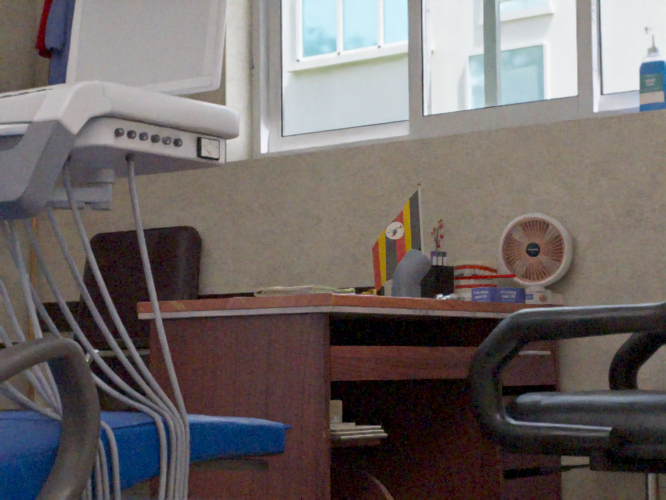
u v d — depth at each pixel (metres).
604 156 3.850
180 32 2.821
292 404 3.183
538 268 3.860
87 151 2.533
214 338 3.329
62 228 5.084
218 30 2.772
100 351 4.257
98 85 2.431
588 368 3.845
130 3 2.913
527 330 3.017
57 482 2.210
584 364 3.853
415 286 3.722
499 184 4.037
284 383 3.200
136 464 2.410
